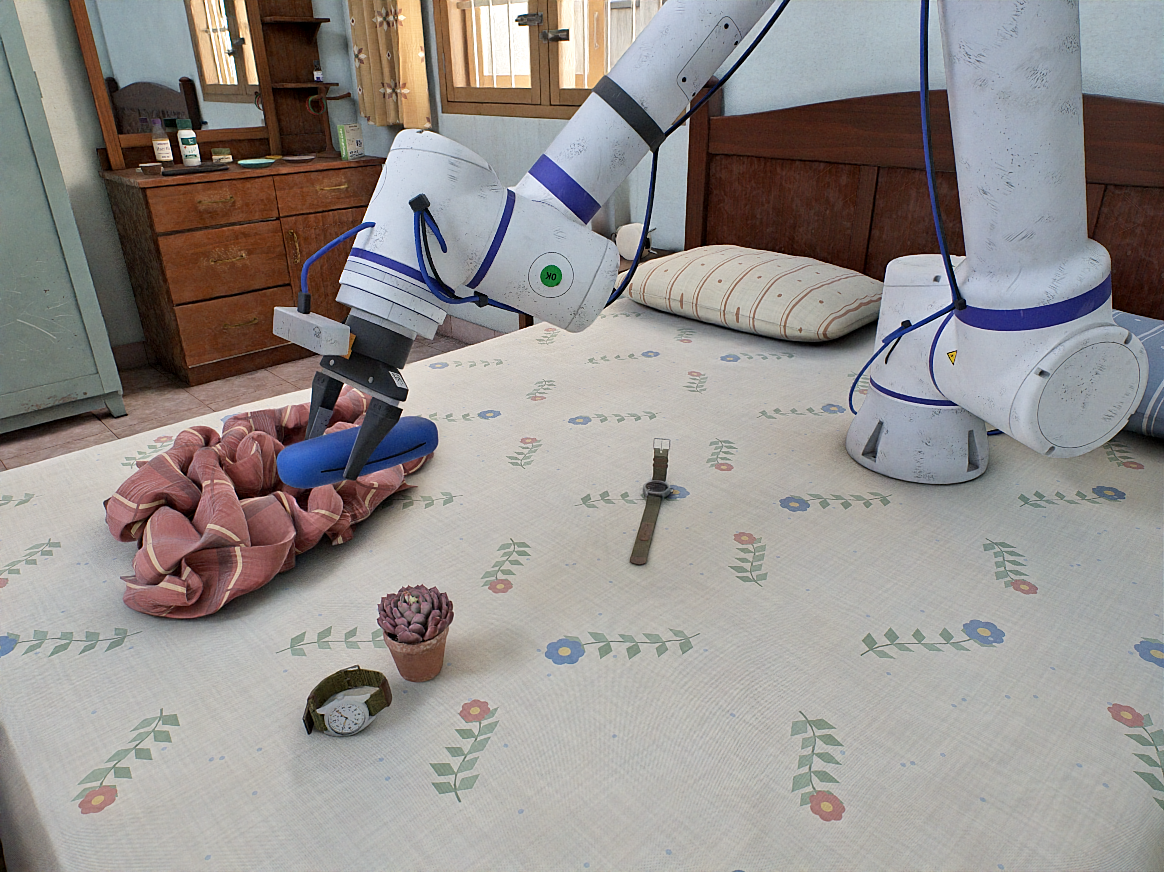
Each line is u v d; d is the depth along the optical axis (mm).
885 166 1805
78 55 2728
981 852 598
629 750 689
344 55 3353
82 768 680
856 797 643
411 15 2841
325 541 1005
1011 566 934
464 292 3280
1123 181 1489
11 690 772
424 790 656
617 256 767
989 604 870
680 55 810
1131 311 1555
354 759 687
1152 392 1181
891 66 1789
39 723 730
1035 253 822
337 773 673
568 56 2494
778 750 686
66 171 2803
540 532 1017
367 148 3483
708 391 1449
